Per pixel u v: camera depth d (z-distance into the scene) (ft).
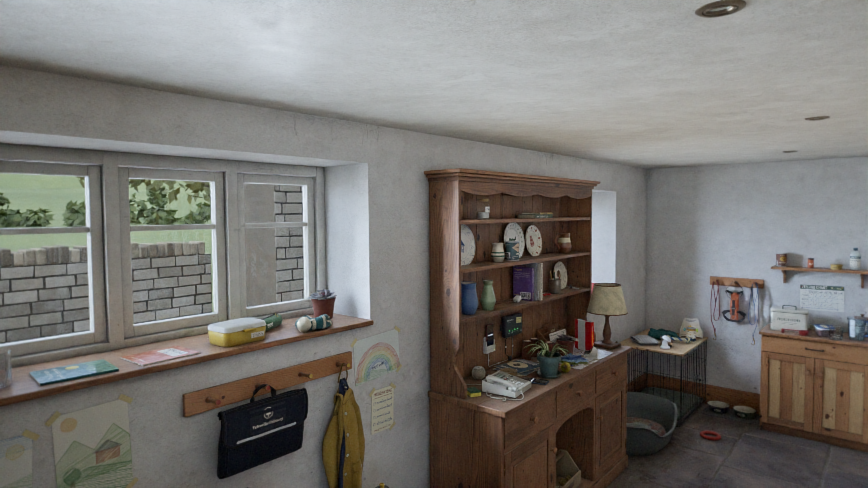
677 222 17.122
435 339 9.401
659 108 7.260
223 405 6.598
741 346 16.098
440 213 9.212
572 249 13.179
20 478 5.117
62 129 5.310
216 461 6.614
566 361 11.141
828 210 14.609
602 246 16.094
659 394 16.945
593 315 14.798
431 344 9.466
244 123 6.781
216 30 4.053
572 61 4.960
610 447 11.918
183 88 5.906
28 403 5.158
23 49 4.480
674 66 5.157
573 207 13.117
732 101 6.830
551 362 10.059
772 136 10.092
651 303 17.748
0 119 4.942
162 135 6.031
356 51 4.604
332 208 8.967
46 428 5.273
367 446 8.520
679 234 17.098
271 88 5.937
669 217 17.272
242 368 6.847
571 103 6.881
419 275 9.347
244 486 6.911
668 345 15.462
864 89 6.205
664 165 16.316
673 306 17.304
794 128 9.125
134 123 5.808
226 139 6.605
